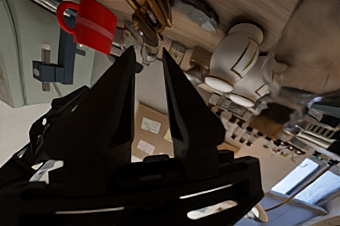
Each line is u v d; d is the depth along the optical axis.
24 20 0.202
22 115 0.446
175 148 0.069
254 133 0.433
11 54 0.207
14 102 0.253
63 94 0.415
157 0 0.064
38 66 0.213
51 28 0.264
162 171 0.063
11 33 0.193
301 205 0.785
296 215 0.855
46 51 0.216
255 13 0.068
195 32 0.135
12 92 0.240
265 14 0.064
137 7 0.059
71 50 0.270
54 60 0.322
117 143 0.055
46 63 0.229
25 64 0.244
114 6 0.144
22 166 0.122
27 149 0.122
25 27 0.209
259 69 0.109
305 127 0.083
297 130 0.089
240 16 0.078
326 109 0.096
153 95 0.573
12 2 0.180
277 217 0.888
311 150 0.556
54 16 0.254
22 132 0.470
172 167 0.065
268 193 0.766
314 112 0.120
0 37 0.184
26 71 0.254
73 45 0.268
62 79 0.281
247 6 0.066
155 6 0.065
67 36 0.240
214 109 0.419
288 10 0.052
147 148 0.700
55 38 0.290
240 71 0.092
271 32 0.076
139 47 0.329
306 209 0.833
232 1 0.068
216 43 0.138
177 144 0.061
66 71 0.285
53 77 0.253
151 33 0.080
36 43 0.247
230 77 0.098
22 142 0.484
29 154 0.122
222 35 0.115
